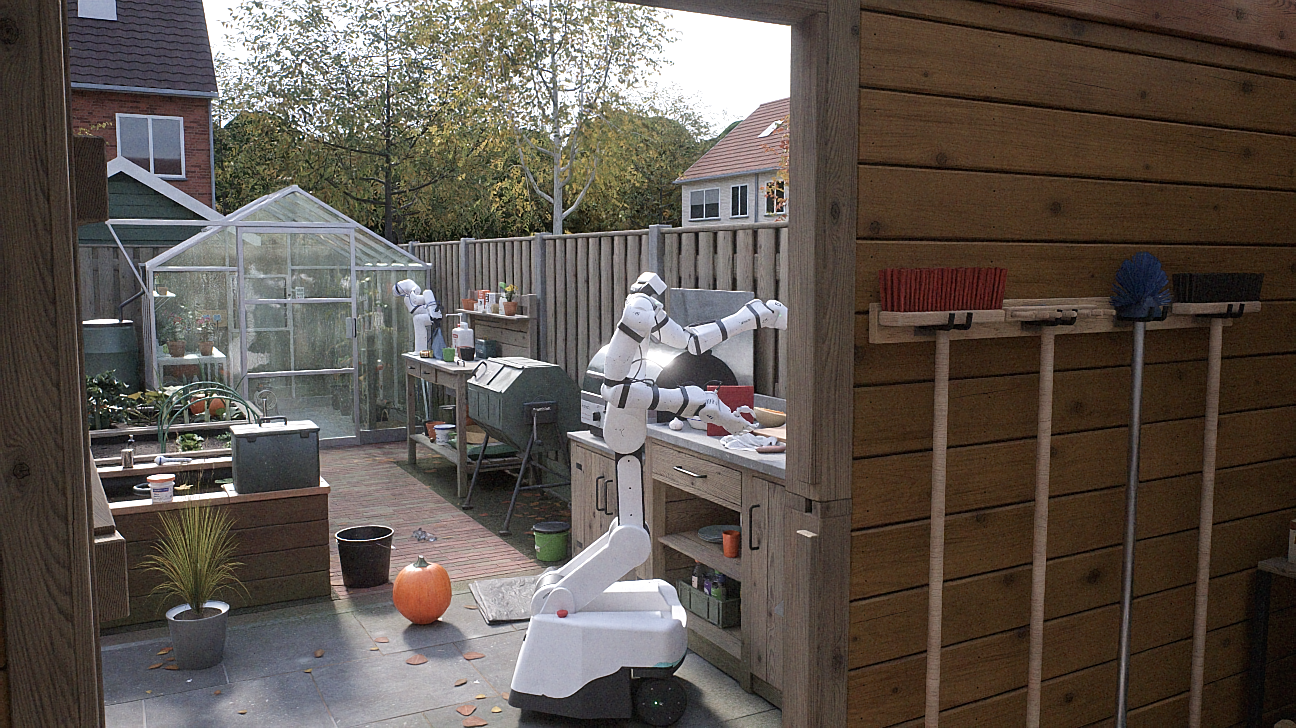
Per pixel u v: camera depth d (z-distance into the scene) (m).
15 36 1.109
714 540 4.311
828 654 1.755
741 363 4.797
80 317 1.275
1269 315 2.326
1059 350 1.984
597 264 6.329
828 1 1.642
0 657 1.153
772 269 4.662
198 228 12.520
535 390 6.082
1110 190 2.020
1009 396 1.926
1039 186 1.919
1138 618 2.180
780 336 4.630
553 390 6.139
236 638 4.348
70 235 1.153
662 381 4.490
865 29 1.686
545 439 6.140
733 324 3.992
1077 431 2.044
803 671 1.749
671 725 3.536
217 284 10.881
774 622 3.623
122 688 3.830
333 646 4.261
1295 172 2.331
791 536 1.797
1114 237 2.037
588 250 6.513
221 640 4.069
